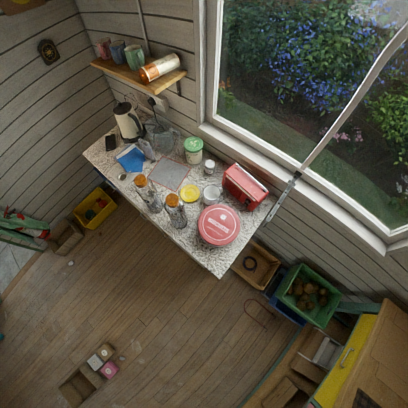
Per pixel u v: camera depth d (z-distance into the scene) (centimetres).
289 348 121.2
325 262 107.3
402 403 50.1
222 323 144.8
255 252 168.6
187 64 69.0
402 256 55.7
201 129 93.0
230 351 134.9
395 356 55.8
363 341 66.1
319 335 115.5
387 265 66.0
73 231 182.8
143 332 142.9
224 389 120.5
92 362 124.8
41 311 147.5
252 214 91.4
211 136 91.6
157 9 54.5
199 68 66.8
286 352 120.9
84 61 105.0
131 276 163.5
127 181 102.0
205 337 140.4
